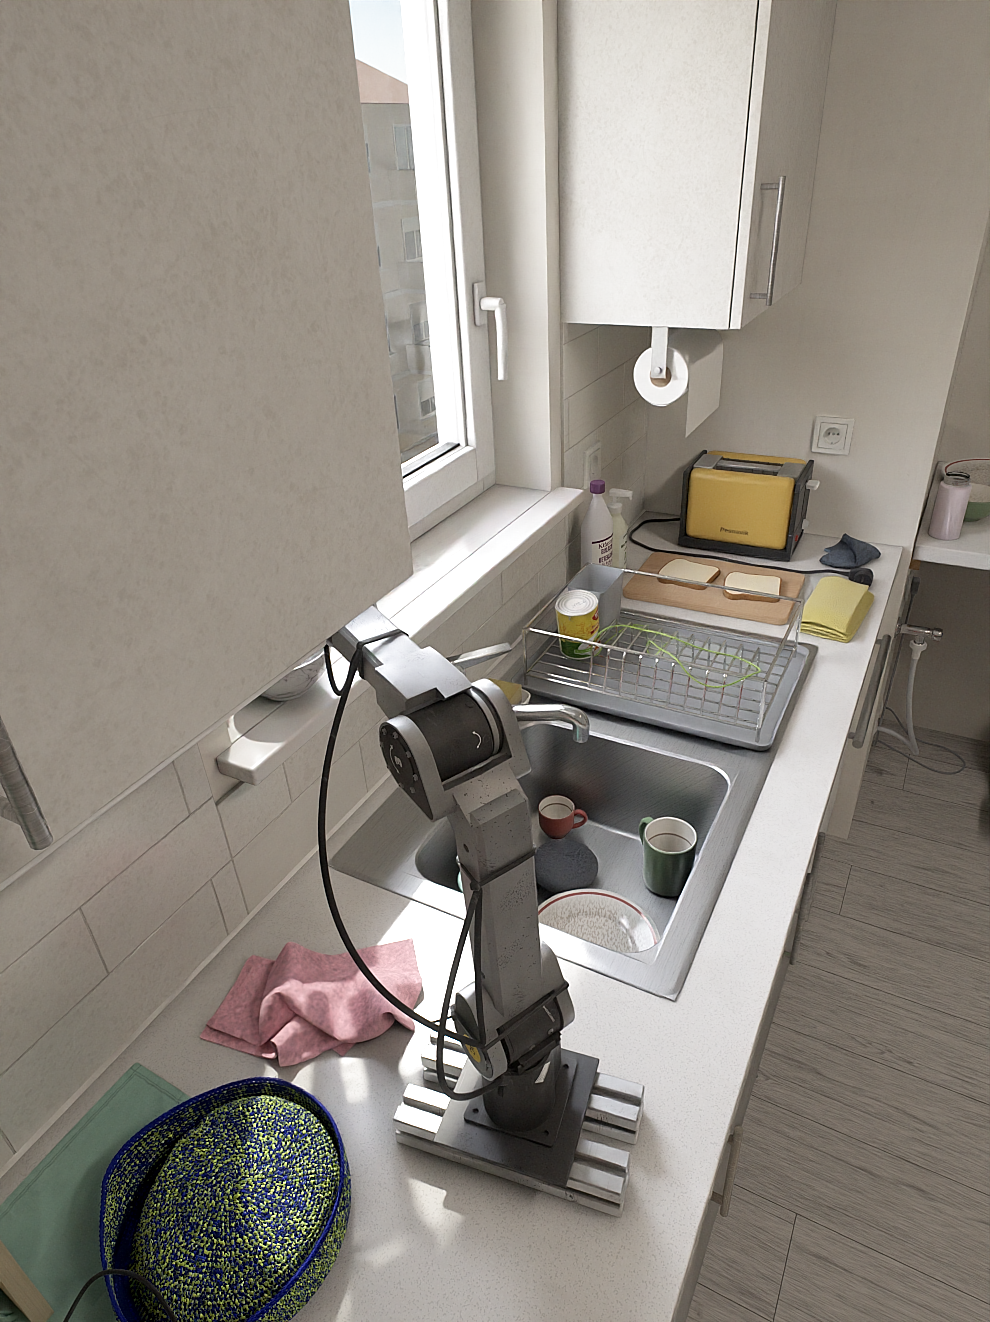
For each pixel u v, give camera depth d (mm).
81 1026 884
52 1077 864
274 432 499
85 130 361
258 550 508
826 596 1672
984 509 1989
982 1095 1758
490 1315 711
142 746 460
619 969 995
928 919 2149
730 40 1225
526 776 1459
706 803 1339
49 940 825
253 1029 945
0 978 785
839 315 1773
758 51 1216
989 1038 1865
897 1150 1673
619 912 1272
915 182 1604
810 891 1217
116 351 396
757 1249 1538
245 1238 716
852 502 1945
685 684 1449
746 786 1259
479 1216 777
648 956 1009
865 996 1970
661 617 1709
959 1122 1713
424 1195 795
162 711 468
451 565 1399
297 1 447
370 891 1123
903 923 2143
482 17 1318
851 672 1509
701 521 1938
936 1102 1750
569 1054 859
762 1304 1466
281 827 1116
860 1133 1705
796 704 1435
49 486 381
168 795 925
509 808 629
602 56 1311
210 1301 689
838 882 2269
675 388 1542
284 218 471
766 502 1847
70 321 373
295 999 927
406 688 643
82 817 435
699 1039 917
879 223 1663
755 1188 1627
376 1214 783
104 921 882
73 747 421
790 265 1646
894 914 2168
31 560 381
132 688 446
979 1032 1879
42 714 402
